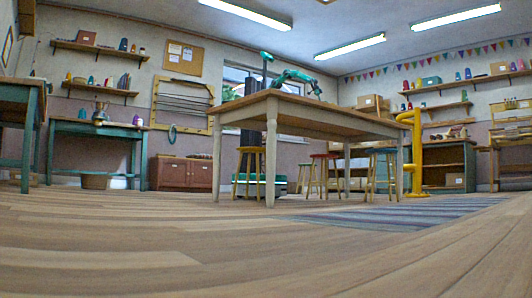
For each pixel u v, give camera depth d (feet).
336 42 17.161
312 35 16.455
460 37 14.583
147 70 14.312
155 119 14.470
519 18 11.126
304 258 2.096
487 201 6.734
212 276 1.592
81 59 12.229
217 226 3.616
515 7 10.356
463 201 7.377
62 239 1.960
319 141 21.190
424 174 16.946
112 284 1.249
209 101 16.219
